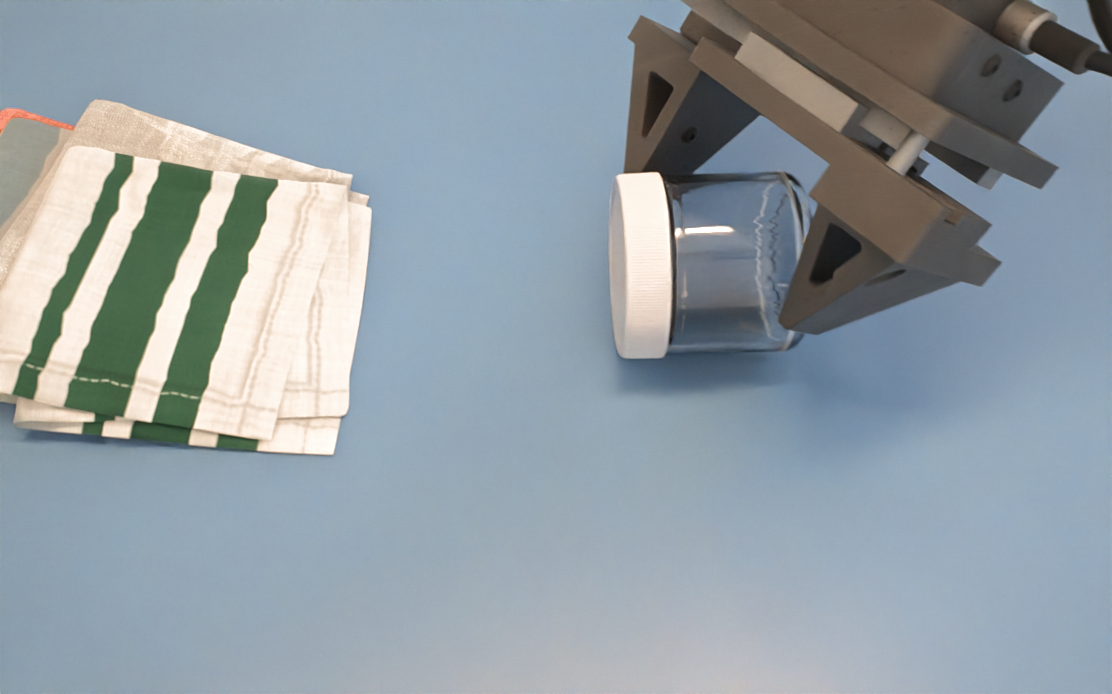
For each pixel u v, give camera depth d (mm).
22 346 347
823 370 365
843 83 288
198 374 354
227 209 384
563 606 322
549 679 311
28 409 344
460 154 418
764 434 352
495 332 374
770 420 355
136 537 336
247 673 313
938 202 269
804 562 329
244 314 366
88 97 435
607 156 417
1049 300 379
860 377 363
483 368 366
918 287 308
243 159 398
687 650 315
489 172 413
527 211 403
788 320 321
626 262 325
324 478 345
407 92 436
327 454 349
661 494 341
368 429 354
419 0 464
